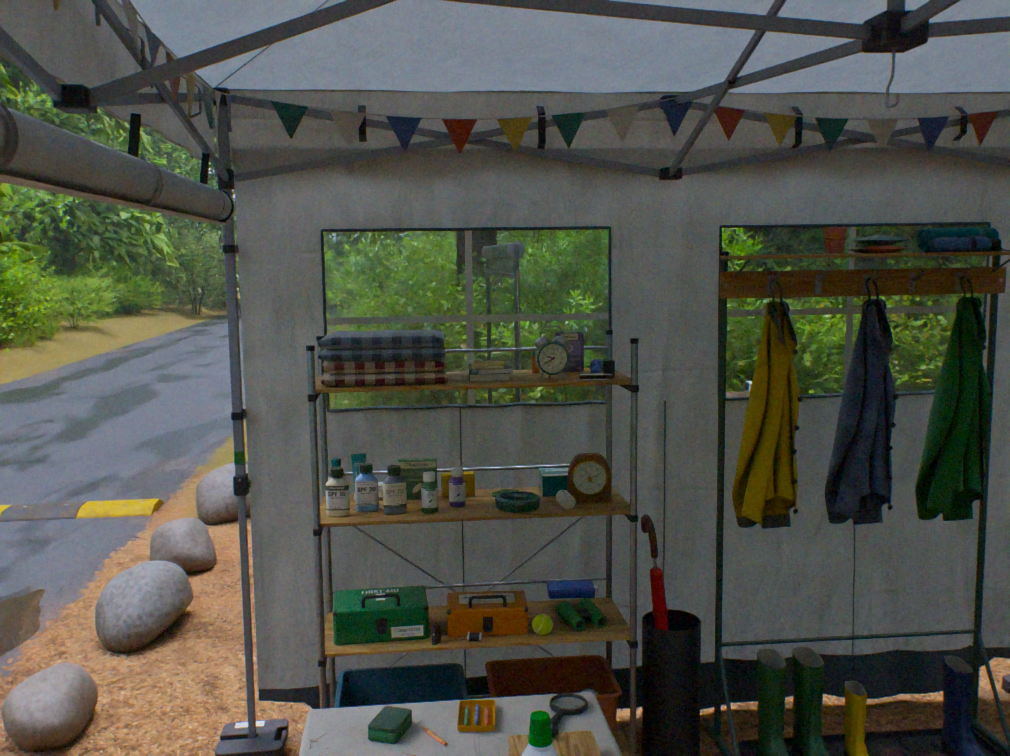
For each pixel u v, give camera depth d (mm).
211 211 2733
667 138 3326
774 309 3087
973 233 3163
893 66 1815
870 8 2833
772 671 3159
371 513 2989
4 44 1397
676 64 3113
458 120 3146
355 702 3288
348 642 2998
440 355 2882
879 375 3164
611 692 3178
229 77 3082
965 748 3217
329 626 3151
